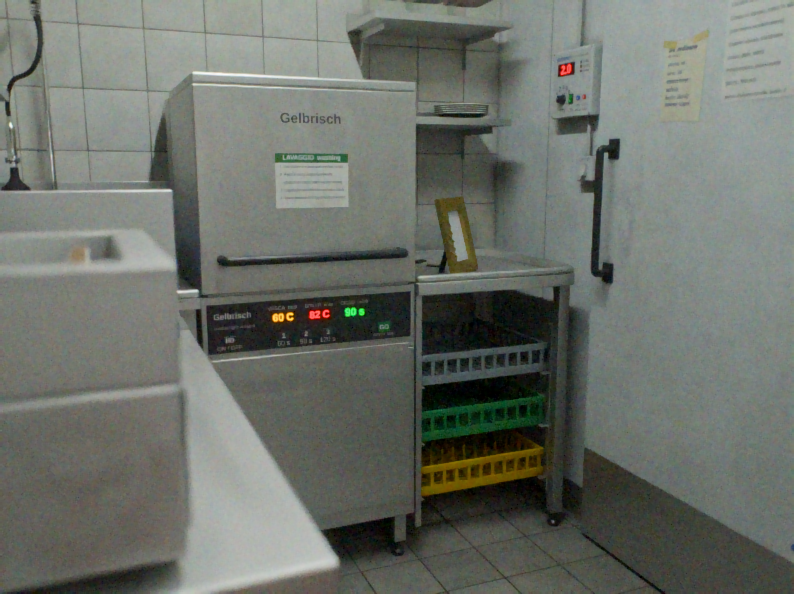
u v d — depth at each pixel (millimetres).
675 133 2038
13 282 559
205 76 1941
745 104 1821
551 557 2429
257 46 2647
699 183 1971
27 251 858
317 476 2254
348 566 2372
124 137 2531
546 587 2255
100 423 599
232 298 2072
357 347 2236
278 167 2049
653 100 2108
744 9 1807
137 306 595
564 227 2660
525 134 2854
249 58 2643
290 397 2181
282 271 2101
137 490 619
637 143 2179
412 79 2885
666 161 2076
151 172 2581
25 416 577
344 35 2758
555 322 2520
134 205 1547
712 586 2027
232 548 690
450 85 2948
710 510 2014
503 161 3016
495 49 2997
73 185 2477
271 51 2668
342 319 2200
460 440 2968
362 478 2313
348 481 2296
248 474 855
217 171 1990
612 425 2372
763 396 1829
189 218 2161
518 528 2619
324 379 2212
